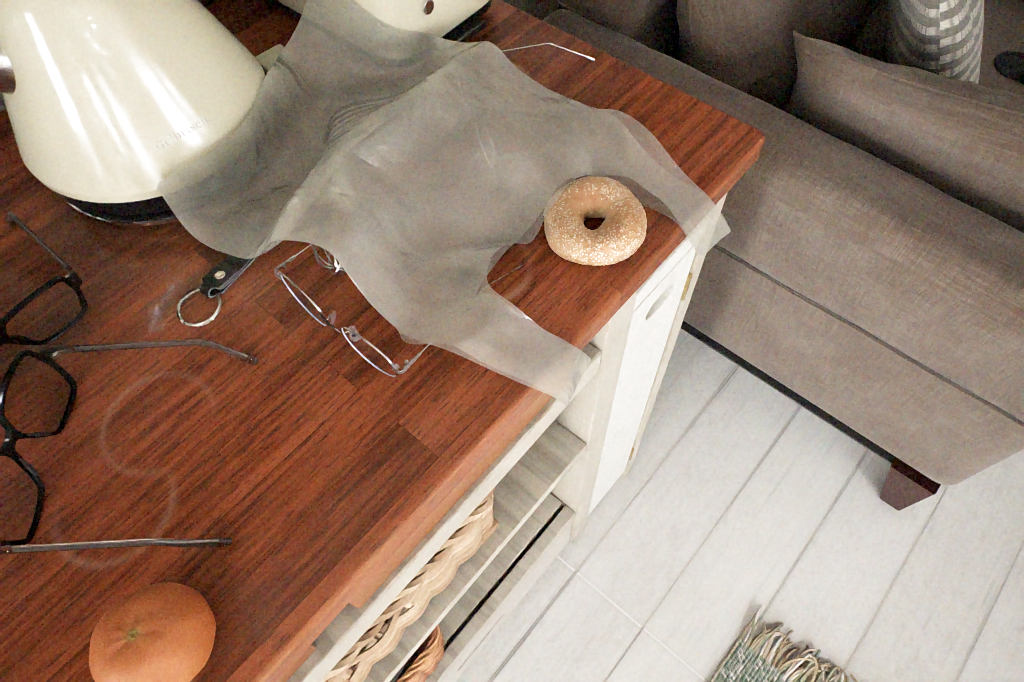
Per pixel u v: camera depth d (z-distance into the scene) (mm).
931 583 1266
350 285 542
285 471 464
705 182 587
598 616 1252
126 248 567
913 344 965
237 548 438
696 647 1221
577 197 549
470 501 594
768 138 909
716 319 1303
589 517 1346
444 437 473
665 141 614
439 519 573
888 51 1200
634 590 1274
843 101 897
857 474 1376
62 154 511
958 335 885
